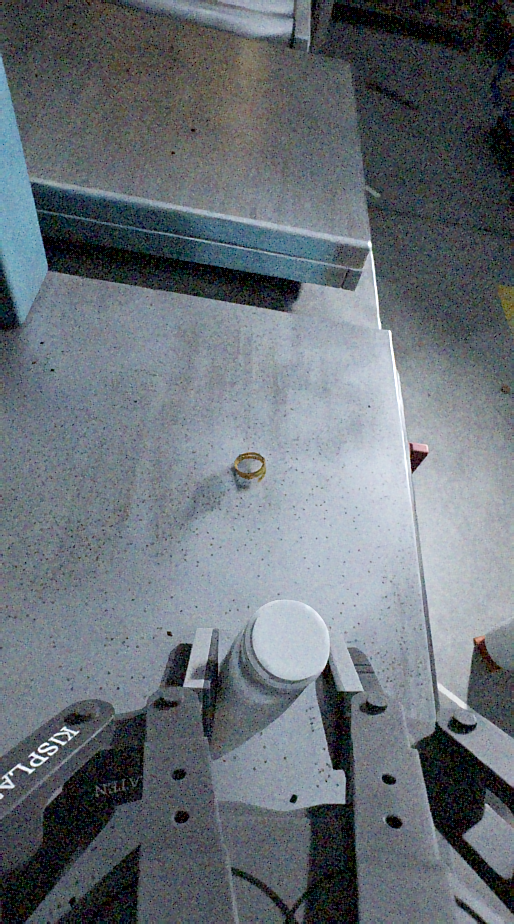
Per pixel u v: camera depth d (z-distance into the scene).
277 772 0.235
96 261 0.528
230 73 0.640
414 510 0.351
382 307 1.755
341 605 0.284
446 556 1.263
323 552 0.300
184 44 0.664
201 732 0.104
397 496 0.330
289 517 0.309
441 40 3.389
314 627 0.137
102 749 0.106
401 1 3.293
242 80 0.635
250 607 0.275
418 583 0.299
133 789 0.109
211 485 0.312
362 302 0.563
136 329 0.372
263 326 0.396
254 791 0.229
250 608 0.275
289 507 0.312
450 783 0.106
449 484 1.386
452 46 3.361
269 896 0.071
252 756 0.237
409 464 0.373
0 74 0.274
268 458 0.330
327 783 0.236
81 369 0.344
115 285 0.394
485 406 1.575
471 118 2.779
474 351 1.710
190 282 0.534
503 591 1.236
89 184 0.462
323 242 0.484
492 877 0.097
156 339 0.370
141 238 0.493
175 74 0.613
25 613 0.254
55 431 0.314
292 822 0.084
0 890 0.083
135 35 0.653
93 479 0.301
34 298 0.366
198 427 0.334
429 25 3.515
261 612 0.136
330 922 0.068
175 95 0.584
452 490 1.377
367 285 0.581
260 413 0.349
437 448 1.449
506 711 1.081
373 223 2.039
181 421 0.334
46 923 0.195
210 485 0.312
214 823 0.076
